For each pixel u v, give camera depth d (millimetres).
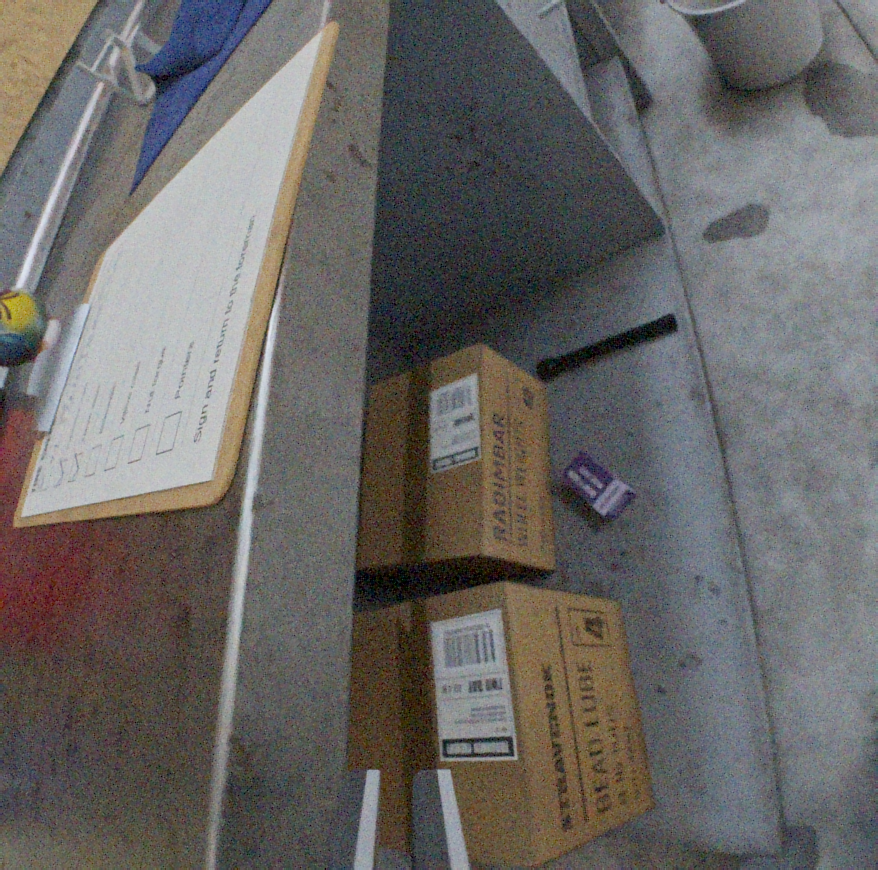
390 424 977
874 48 932
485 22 630
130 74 590
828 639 751
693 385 839
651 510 826
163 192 352
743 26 935
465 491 817
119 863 155
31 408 473
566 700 620
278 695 153
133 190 453
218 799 133
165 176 384
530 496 893
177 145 393
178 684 160
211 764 137
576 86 814
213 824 131
